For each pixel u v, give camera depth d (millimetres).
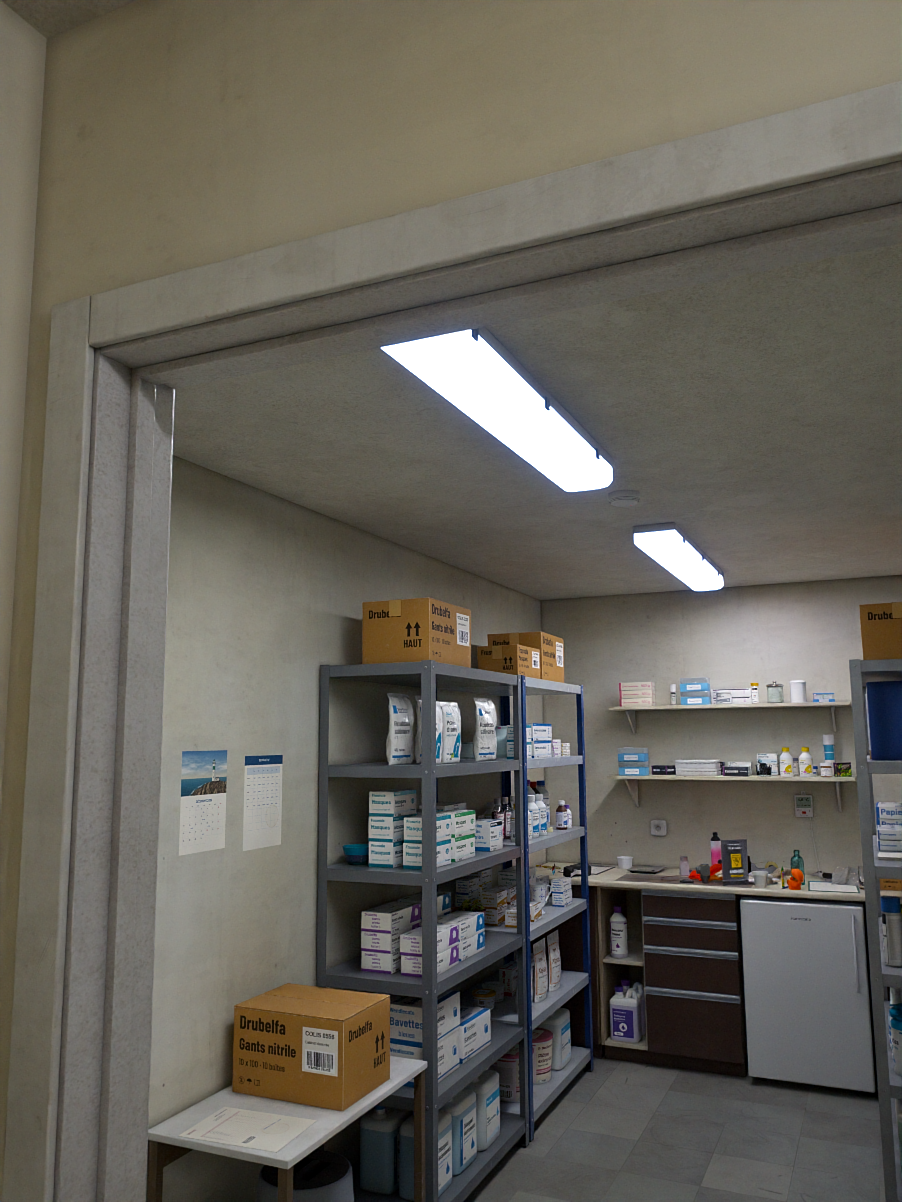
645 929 4748
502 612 5190
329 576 3555
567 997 4367
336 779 3505
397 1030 3236
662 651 5452
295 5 978
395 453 2796
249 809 3011
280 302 927
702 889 4621
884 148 703
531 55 853
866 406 2428
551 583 5171
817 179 730
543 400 2275
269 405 2387
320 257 908
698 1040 4578
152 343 1006
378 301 914
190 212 1002
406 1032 3220
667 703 5402
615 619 5591
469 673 3568
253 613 3103
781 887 4566
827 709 5047
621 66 814
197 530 2871
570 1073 4335
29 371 1074
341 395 2321
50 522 1013
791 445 2749
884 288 1788
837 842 4945
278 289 924
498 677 3838
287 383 2240
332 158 932
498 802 4181
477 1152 3503
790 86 750
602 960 4838
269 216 956
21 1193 914
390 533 3883
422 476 3043
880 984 3221
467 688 4274
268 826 3097
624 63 813
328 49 952
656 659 5460
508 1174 3542
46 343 1068
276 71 977
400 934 3353
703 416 2494
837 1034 4299
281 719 3209
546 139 835
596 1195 3374
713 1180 3481
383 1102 3129
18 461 1057
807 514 3607
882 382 2264
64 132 1101
